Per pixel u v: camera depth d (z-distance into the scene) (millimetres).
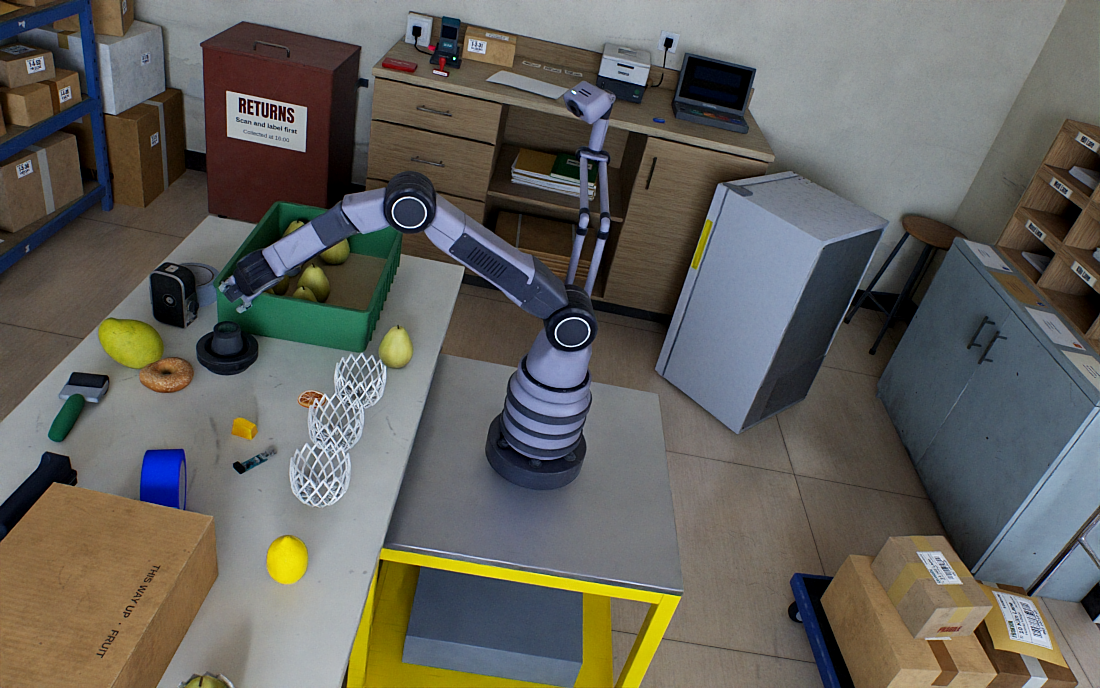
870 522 2692
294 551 1050
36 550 914
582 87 1656
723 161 3040
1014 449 2408
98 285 2918
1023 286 2678
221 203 3449
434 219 1235
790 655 2154
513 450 1524
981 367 2658
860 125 3594
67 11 2799
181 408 1332
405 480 1460
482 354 3058
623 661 2033
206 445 1273
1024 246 2944
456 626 1654
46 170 2942
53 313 2728
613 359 3218
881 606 1883
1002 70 3424
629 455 1652
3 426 1215
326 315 1511
